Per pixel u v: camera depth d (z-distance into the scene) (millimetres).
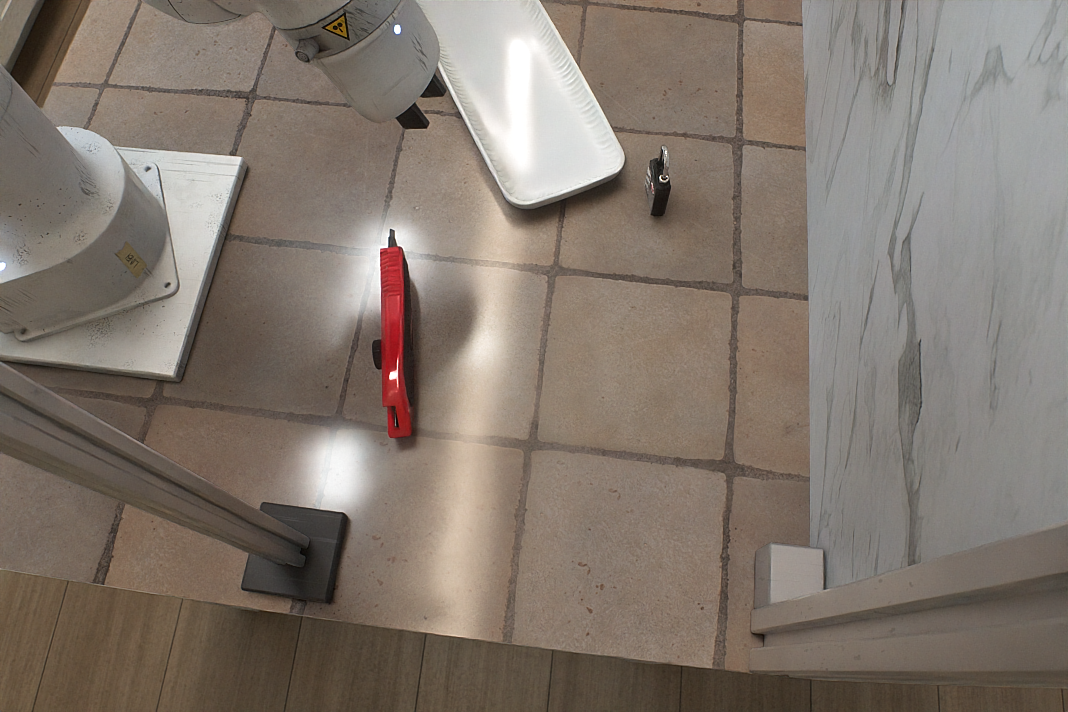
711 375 579
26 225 505
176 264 603
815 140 627
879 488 424
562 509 543
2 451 247
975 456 325
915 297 404
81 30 713
